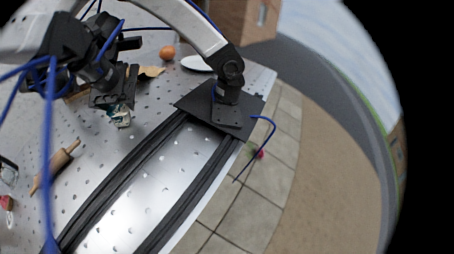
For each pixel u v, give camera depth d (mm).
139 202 249
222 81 274
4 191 220
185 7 126
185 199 223
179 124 328
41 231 191
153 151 292
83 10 216
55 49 67
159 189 263
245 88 442
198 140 319
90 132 342
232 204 978
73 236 182
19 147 316
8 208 177
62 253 153
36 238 177
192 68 474
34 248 159
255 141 1269
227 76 236
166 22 151
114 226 223
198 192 229
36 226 194
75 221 198
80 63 128
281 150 1216
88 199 218
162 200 252
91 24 100
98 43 142
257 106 335
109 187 232
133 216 235
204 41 184
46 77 180
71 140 331
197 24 156
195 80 459
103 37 134
